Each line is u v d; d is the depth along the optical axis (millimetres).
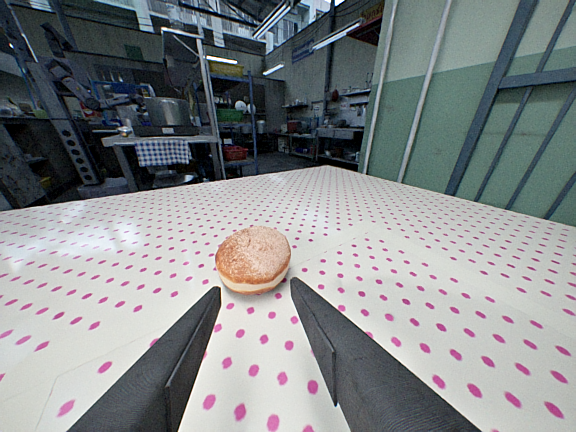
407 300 200
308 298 87
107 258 259
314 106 5168
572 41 549
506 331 170
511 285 220
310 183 598
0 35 3974
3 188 1679
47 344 158
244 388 132
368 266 248
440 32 716
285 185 576
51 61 1444
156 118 1181
